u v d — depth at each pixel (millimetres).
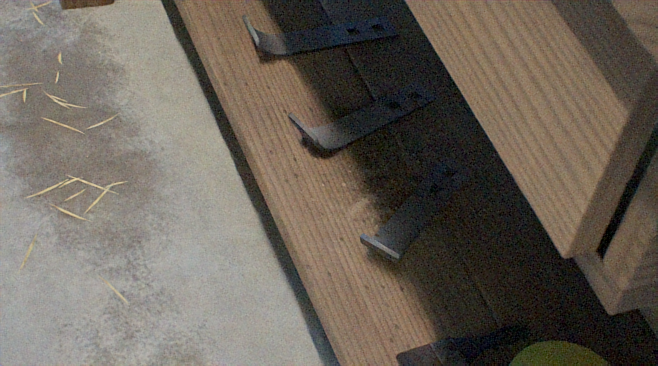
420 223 1280
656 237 581
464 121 1395
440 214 1300
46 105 1589
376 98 1397
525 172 630
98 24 1703
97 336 1380
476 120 1399
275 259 1488
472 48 658
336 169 1318
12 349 1353
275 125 1346
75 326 1384
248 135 1330
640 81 532
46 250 1445
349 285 1222
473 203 1317
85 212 1488
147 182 1535
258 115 1352
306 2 1485
